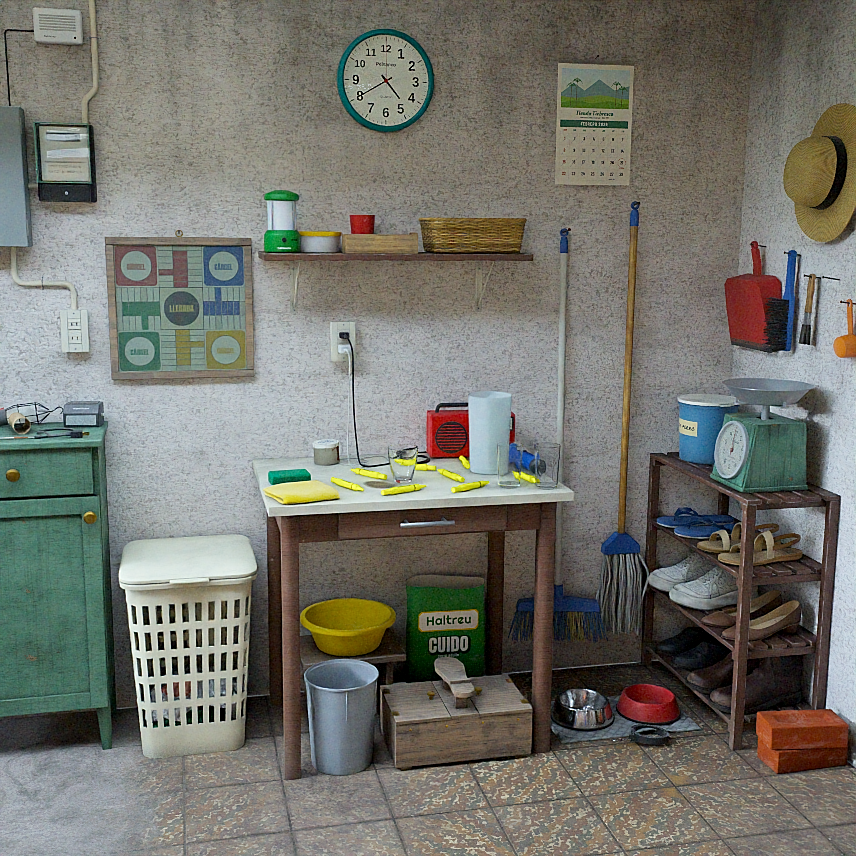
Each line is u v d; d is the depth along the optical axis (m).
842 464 2.970
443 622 3.290
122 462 3.150
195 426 3.179
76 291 3.029
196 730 2.982
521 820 2.681
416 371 3.300
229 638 2.941
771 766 2.943
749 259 3.411
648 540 3.541
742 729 3.040
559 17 3.207
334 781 2.859
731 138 3.395
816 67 3.033
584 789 2.830
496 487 2.905
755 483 2.994
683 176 3.382
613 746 3.063
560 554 3.446
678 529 3.340
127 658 3.257
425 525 2.761
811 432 3.109
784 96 3.192
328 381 3.244
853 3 2.865
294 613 2.785
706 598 3.305
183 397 3.156
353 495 2.807
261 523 3.275
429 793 2.803
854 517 2.926
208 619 3.236
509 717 2.954
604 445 3.484
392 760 2.971
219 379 3.170
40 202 2.976
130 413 3.130
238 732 3.019
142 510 3.188
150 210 3.044
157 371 3.105
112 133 2.986
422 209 3.216
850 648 2.965
